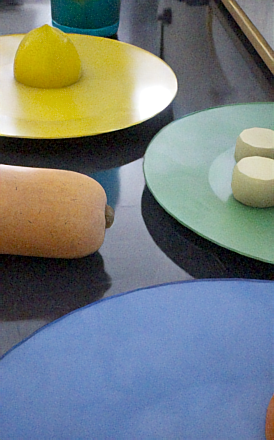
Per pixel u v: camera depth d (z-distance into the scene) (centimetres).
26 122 50.1
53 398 28.4
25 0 76.8
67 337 30.9
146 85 56.0
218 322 32.5
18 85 56.0
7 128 48.3
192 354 31.1
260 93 58.2
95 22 65.8
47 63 54.8
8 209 35.0
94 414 28.2
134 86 56.2
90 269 37.4
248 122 51.0
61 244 35.7
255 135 46.1
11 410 27.5
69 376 29.3
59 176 36.3
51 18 68.2
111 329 31.6
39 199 35.2
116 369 30.0
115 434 27.6
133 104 53.0
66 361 29.9
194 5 78.0
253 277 37.5
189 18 74.1
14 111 52.0
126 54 61.0
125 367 30.2
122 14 74.2
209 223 39.5
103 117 51.1
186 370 30.5
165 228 41.0
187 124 49.6
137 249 39.1
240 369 30.7
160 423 28.3
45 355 29.9
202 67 62.5
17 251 36.3
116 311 32.4
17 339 32.7
